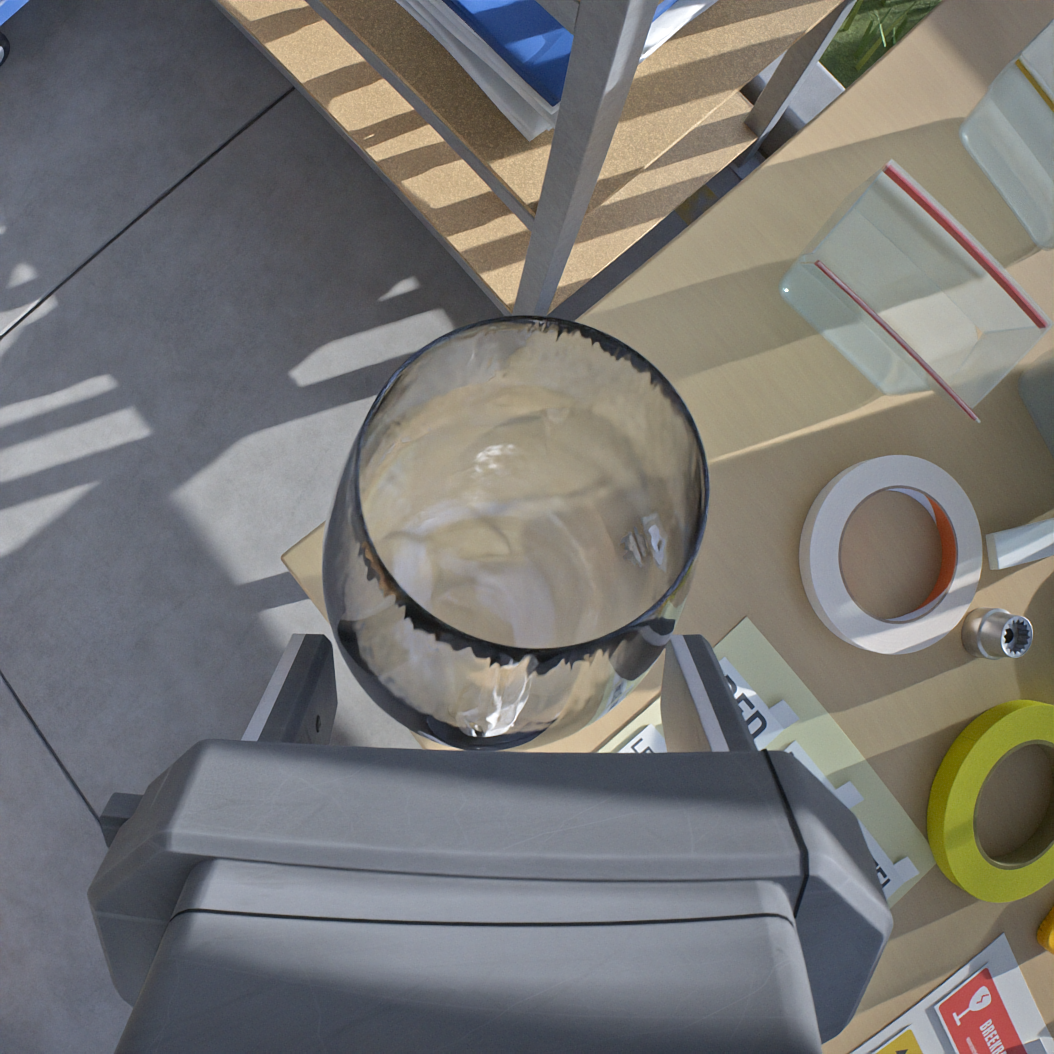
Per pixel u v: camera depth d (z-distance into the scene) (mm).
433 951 102
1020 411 451
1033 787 422
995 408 456
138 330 1560
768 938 92
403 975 100
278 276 1503
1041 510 441
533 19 821
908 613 462
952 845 416
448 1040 90
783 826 105
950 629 438
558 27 813
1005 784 429
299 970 103
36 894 1506
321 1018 96
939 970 424
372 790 128
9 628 1568
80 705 1519
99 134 1620
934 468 451
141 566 1515
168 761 1468
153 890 129
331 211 1490
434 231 1342
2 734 1552
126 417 1549
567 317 1371
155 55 1608
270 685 182
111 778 1491
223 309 1523
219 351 1517
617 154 878
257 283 1511
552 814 117
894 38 1204
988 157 467
